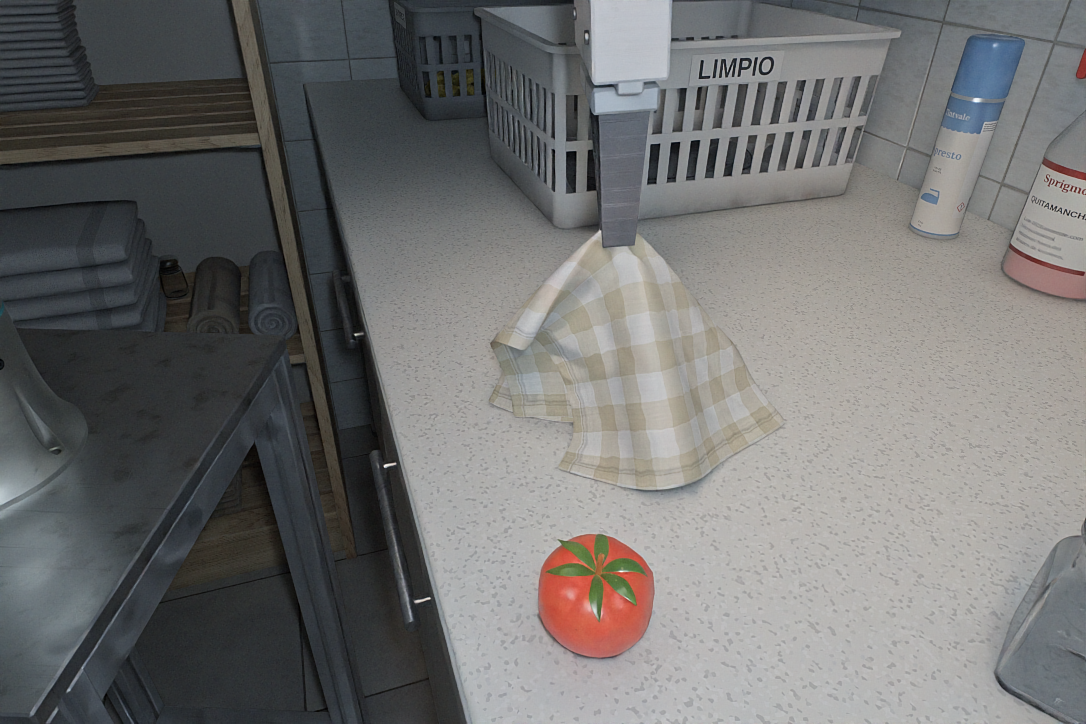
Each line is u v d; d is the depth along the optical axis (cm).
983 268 71.4
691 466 41.8
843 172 86.7
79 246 107.3
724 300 65.0
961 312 63.6
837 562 39.1
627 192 37.0
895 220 82.1
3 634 42.3
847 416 50.4
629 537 40.5
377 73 145.7
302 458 78.8
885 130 97.6
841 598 37.1
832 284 68.0
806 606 36.6
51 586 45.3
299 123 145.9
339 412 185.6
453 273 69.0
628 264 40.2
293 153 148.6
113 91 123.8
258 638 135.2
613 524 41.3
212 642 134.3
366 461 178.2
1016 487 44.4
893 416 50.4
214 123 106.6
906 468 45.8
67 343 69.9
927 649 34.6
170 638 135.0
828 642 34.9
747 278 68.8
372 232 77.3
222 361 67.5
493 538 40.3
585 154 74.2
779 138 81.0
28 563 46.8
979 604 36.9
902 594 37.4
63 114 109.8
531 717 31.5
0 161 94.3
